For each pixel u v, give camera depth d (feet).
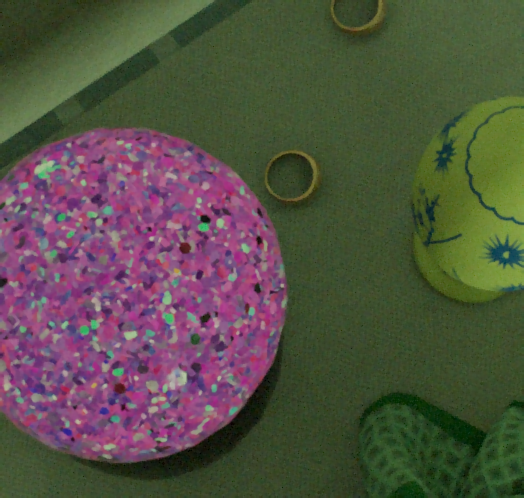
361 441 1.603
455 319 1.682
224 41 1.757
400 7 1.768
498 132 1.324
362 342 1.676
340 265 1.696
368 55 1.754
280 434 1.652
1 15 1.802
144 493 1.636
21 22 1.858
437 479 1.618
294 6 1.767
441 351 1.674
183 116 1.735
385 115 1.737
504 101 1.370
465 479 1.629
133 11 2.067
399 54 1.754
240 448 1.648
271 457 1.646
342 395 1.662
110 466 1.593
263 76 1.747
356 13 1.766
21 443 1.648
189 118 1.735
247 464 1.644
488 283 1.428
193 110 1.737
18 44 1.912
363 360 1.671
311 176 1.720
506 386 1.665
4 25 1.833
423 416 1.639
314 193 1.696
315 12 1.766
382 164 1.723
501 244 1.348
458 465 1.633
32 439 1.649
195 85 1.744
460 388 1.664
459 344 1.676
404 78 1.747
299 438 1.651
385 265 1.696
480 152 1.326
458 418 1.646
